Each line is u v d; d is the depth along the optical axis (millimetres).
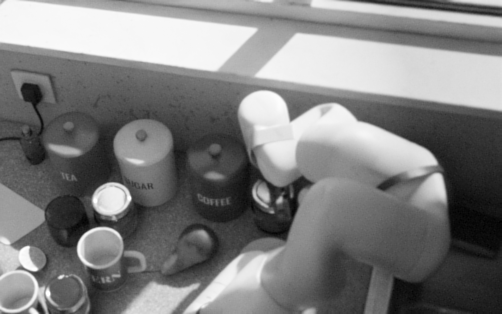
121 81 1804
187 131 1856
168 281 1725
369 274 1654
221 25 1718
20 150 1984
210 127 1820
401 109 1593
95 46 1749
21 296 1751
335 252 1094
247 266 1255
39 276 1786
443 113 1566
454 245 1648
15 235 1852
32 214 1874
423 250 1069
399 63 1584
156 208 1827
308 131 1289
